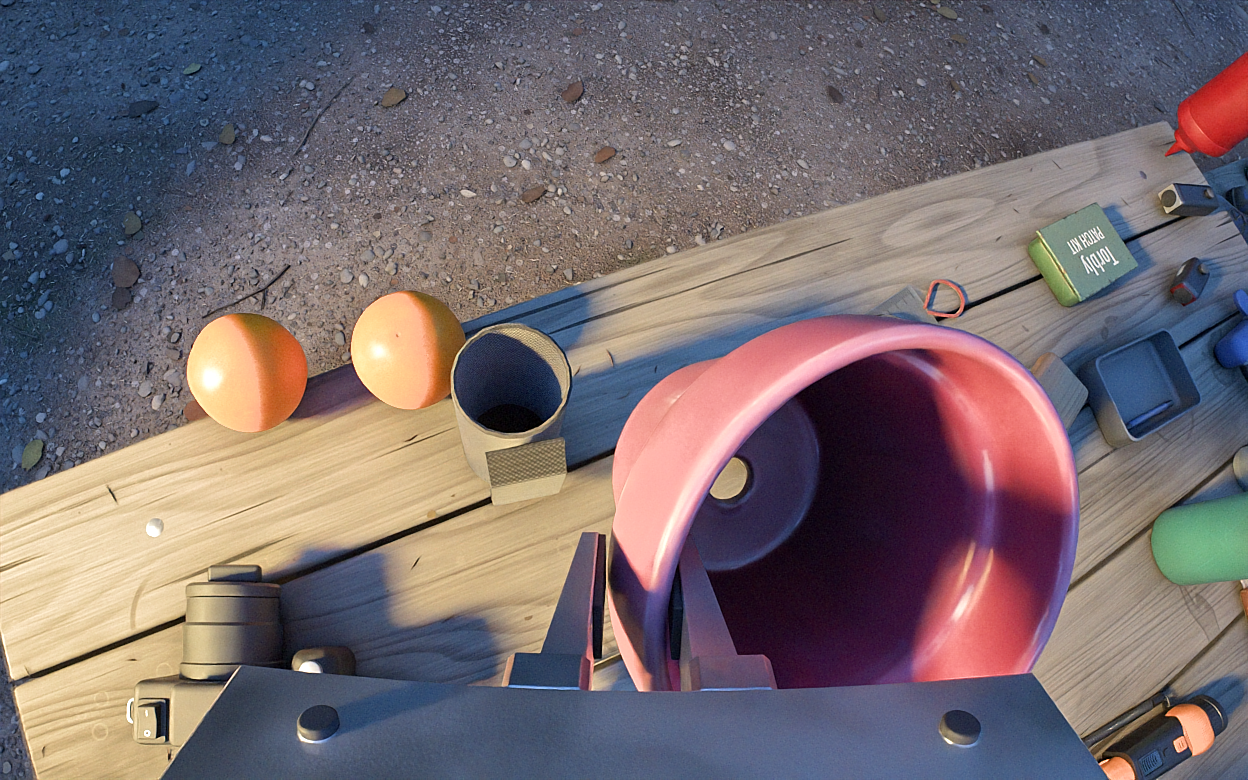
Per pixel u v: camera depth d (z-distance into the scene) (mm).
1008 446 203
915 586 238
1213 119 636
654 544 152
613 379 505
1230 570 482
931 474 235
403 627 427
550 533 464
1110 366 603
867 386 233
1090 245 611
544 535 463
